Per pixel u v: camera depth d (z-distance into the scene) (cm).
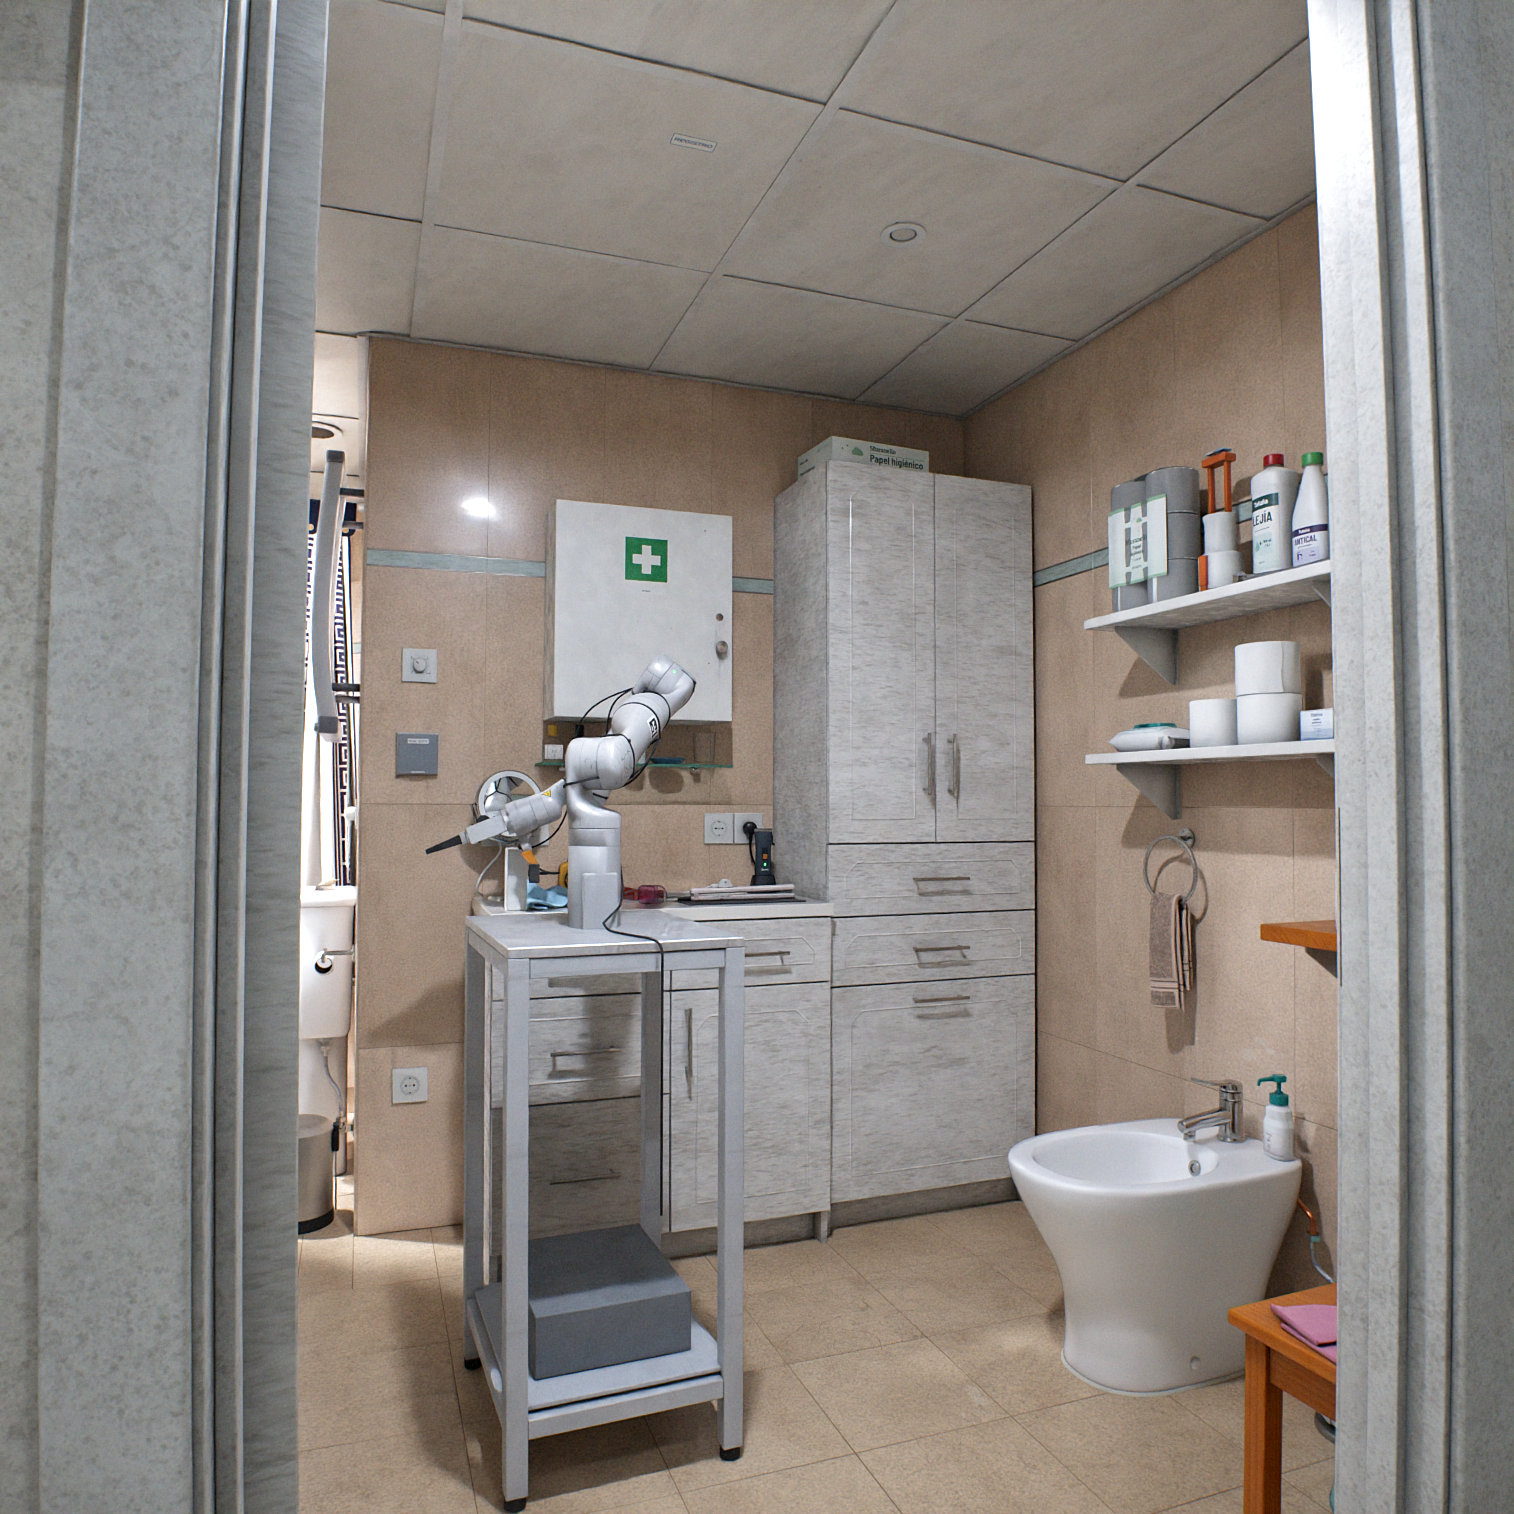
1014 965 278.0
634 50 162.5
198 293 55.1
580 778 184.1
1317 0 99.5
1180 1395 186.5
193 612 54.6
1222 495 223.6
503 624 273.2
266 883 66.9
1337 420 97.7
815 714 269.7
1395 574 91.2
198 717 55.1
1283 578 184.1
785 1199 249.4
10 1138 52.0
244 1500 64.8
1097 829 260.9
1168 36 157.8
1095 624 232.5
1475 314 89.5
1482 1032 86.5
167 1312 52.9
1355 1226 94.2
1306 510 191.4
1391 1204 89.6
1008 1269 239.4
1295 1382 121.4
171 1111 53.3
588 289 241.1
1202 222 210.4
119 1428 51.9
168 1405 52.7
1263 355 213.2
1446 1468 85.4
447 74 166.7
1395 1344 88.6
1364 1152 93.6
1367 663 93.2
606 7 153.3
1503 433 92.2
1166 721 238.8
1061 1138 210.5
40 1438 50.8
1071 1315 196.6
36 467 53.4
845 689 263.9
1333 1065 195.0
